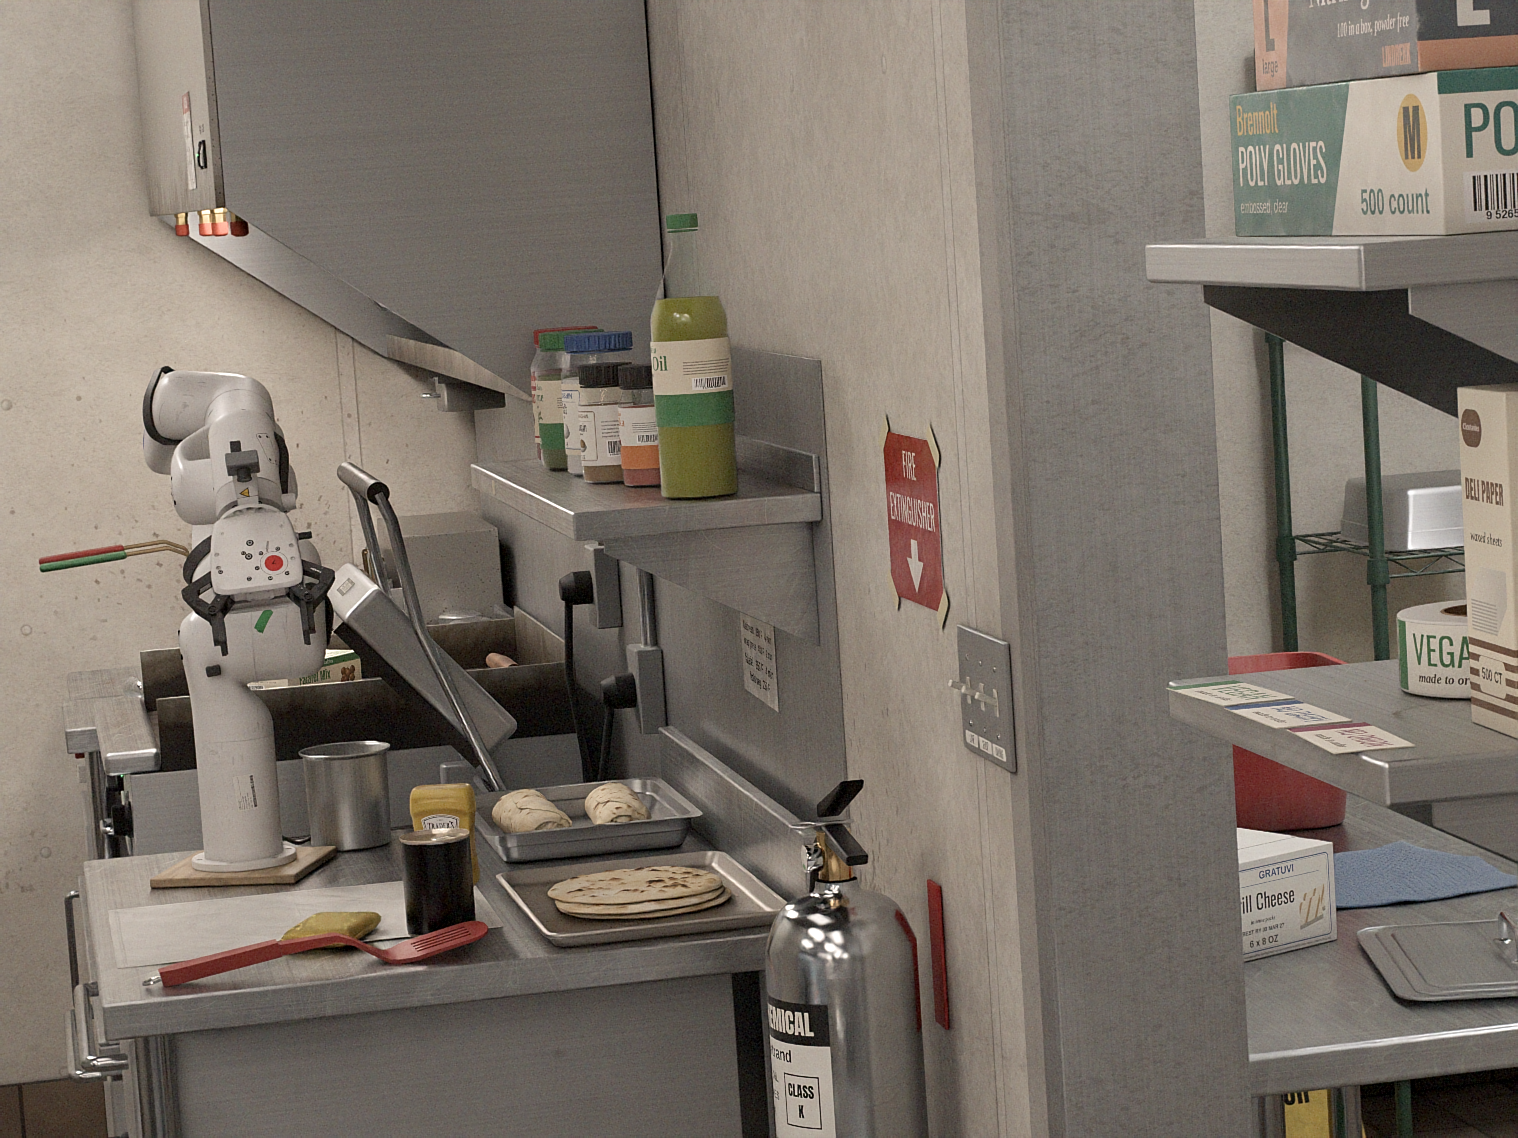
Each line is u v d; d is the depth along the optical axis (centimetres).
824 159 368.9
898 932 342.9
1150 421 303.3
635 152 461.0
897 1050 342.3
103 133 649.0
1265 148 190.0
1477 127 168.5
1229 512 632.9
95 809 580.5
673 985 390.9
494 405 598.6
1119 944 306.9
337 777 448.0
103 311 651.8
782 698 411.1
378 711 519.8
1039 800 306.6
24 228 647.7
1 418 649.9
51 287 649.6
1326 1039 326.2
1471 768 169.1
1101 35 299.4
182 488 415.8
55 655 655.6
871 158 349.2
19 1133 661.3
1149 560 304.3
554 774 525.8
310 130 452.5
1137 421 303.0
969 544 325.3
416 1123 386.5
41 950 659.9
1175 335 303.0
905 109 334.6
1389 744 172.7
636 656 486.1
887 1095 341.9
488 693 522.7
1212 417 304.3
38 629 654.6
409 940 387.6
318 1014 374.8
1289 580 630.4
